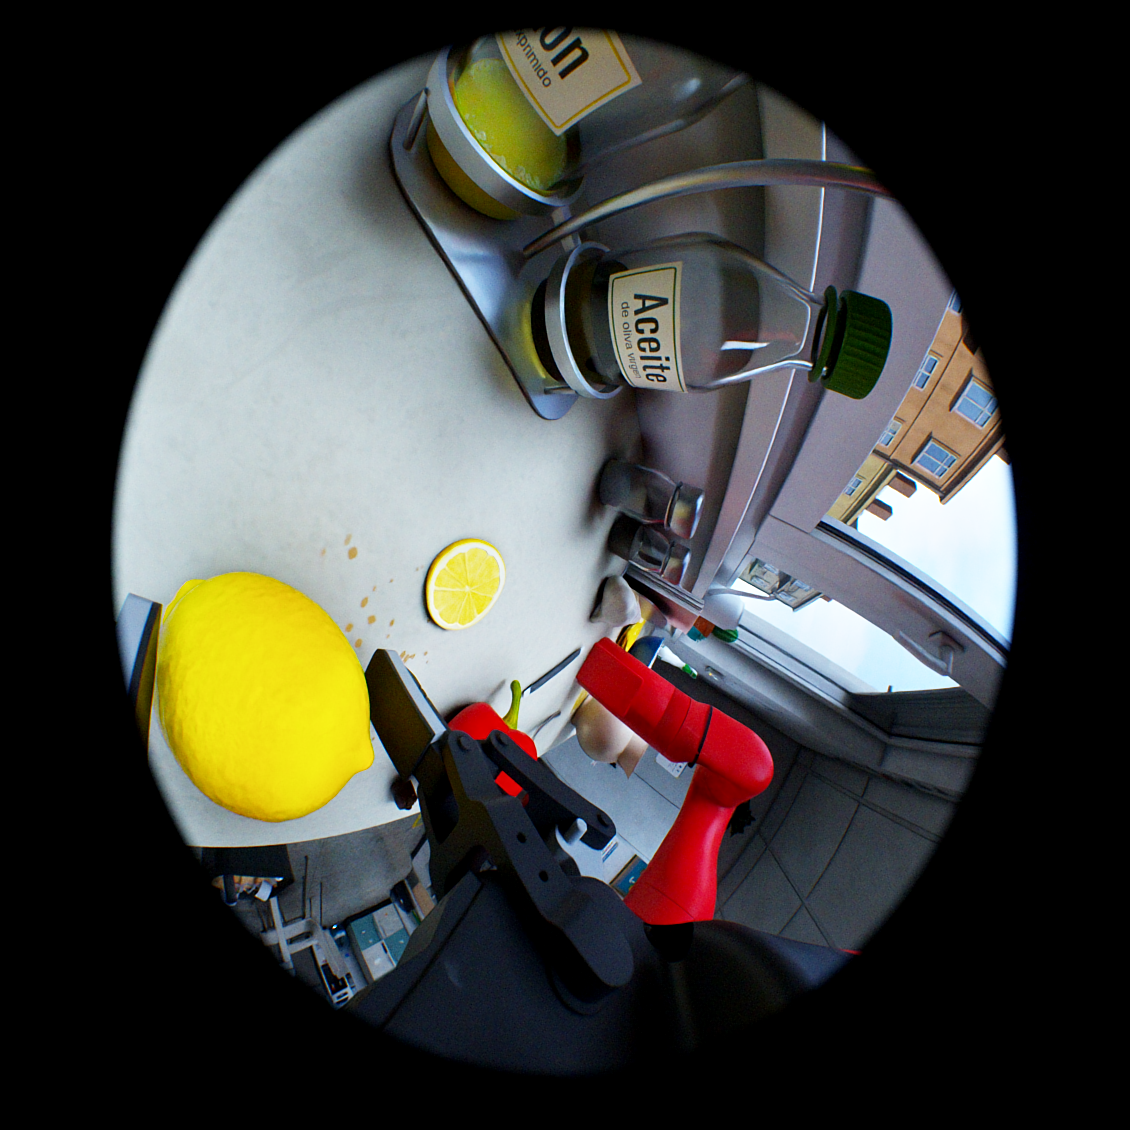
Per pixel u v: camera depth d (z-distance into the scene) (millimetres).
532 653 206
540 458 130
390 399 61
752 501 278
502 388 94
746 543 352
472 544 111
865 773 404
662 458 227
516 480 123
